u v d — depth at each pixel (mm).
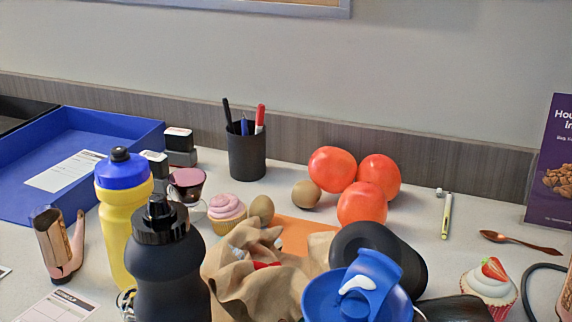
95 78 1195
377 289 359
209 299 535
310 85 997
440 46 875
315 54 966
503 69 853
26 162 1053
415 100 932
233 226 817
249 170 966
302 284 645
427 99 923
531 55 828
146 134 1028
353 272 372
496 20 825
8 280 752
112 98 1143
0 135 1039
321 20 933
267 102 1050
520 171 871
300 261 770
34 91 1226
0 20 1228
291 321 662
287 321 660
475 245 803
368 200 788
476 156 888
